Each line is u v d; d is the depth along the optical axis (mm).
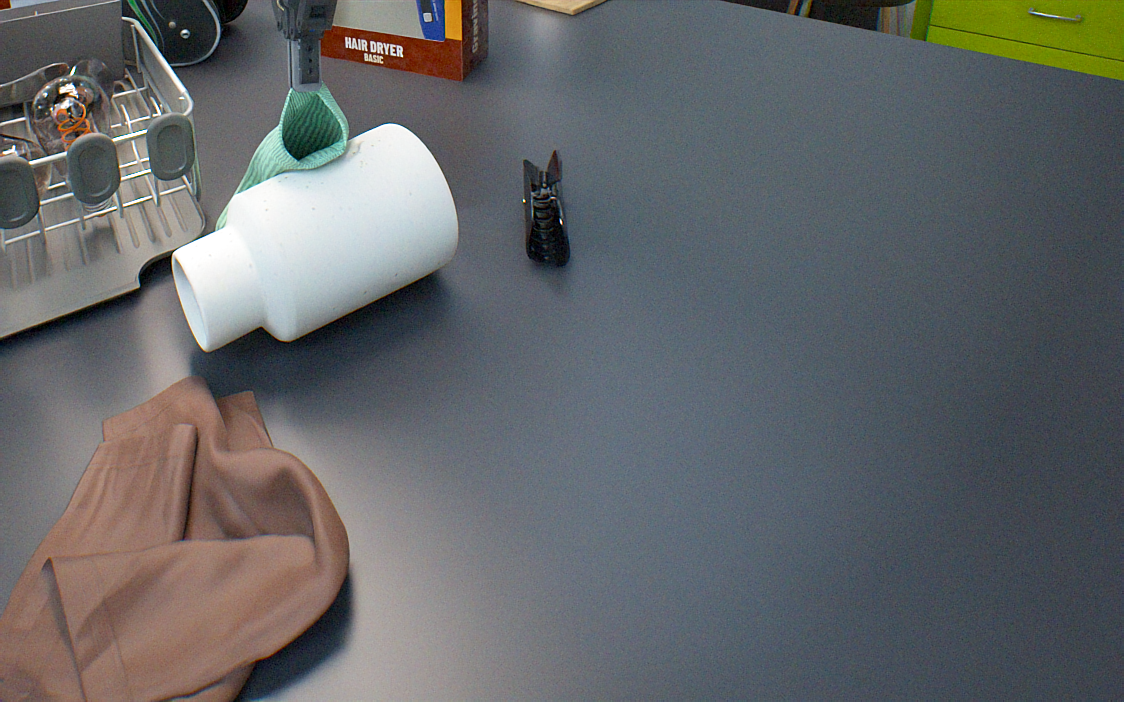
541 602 350
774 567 357
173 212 658
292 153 629
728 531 375
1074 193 617
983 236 575
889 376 457
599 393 461
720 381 463
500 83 909
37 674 329
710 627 335
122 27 853
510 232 624
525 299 546
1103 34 1952
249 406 469
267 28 1171
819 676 315
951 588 343
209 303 468
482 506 397
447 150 763
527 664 327
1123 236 563
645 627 337
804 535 371
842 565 356
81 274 589
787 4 2447
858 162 685
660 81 881
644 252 587
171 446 417
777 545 367
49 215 661
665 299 535
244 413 464
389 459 429
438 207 525
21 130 801
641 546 371
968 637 324
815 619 335
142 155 746
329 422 456
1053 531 364
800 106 796
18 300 565
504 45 1028
